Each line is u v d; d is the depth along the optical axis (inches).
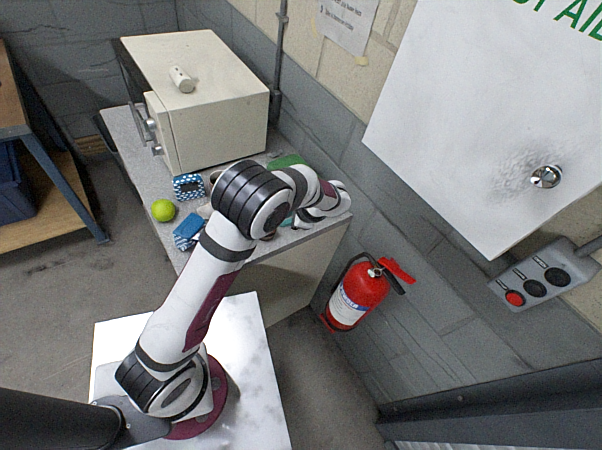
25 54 61.10
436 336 37.36
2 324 59.05
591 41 12.68
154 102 33.27
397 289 33.32
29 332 58.91
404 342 43.85
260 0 40.82
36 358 56.55
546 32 13.74
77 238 72.03
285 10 37.33
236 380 27.05
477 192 19.43
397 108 22.05
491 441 32.09
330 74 35.14
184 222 32.81
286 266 43.06
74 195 58.93
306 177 14.60
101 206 78.27
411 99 20.81
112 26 65.13
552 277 20.65
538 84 14.71
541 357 26.65
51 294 63.67
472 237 20.99
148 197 38.44
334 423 57.32
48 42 61.56
